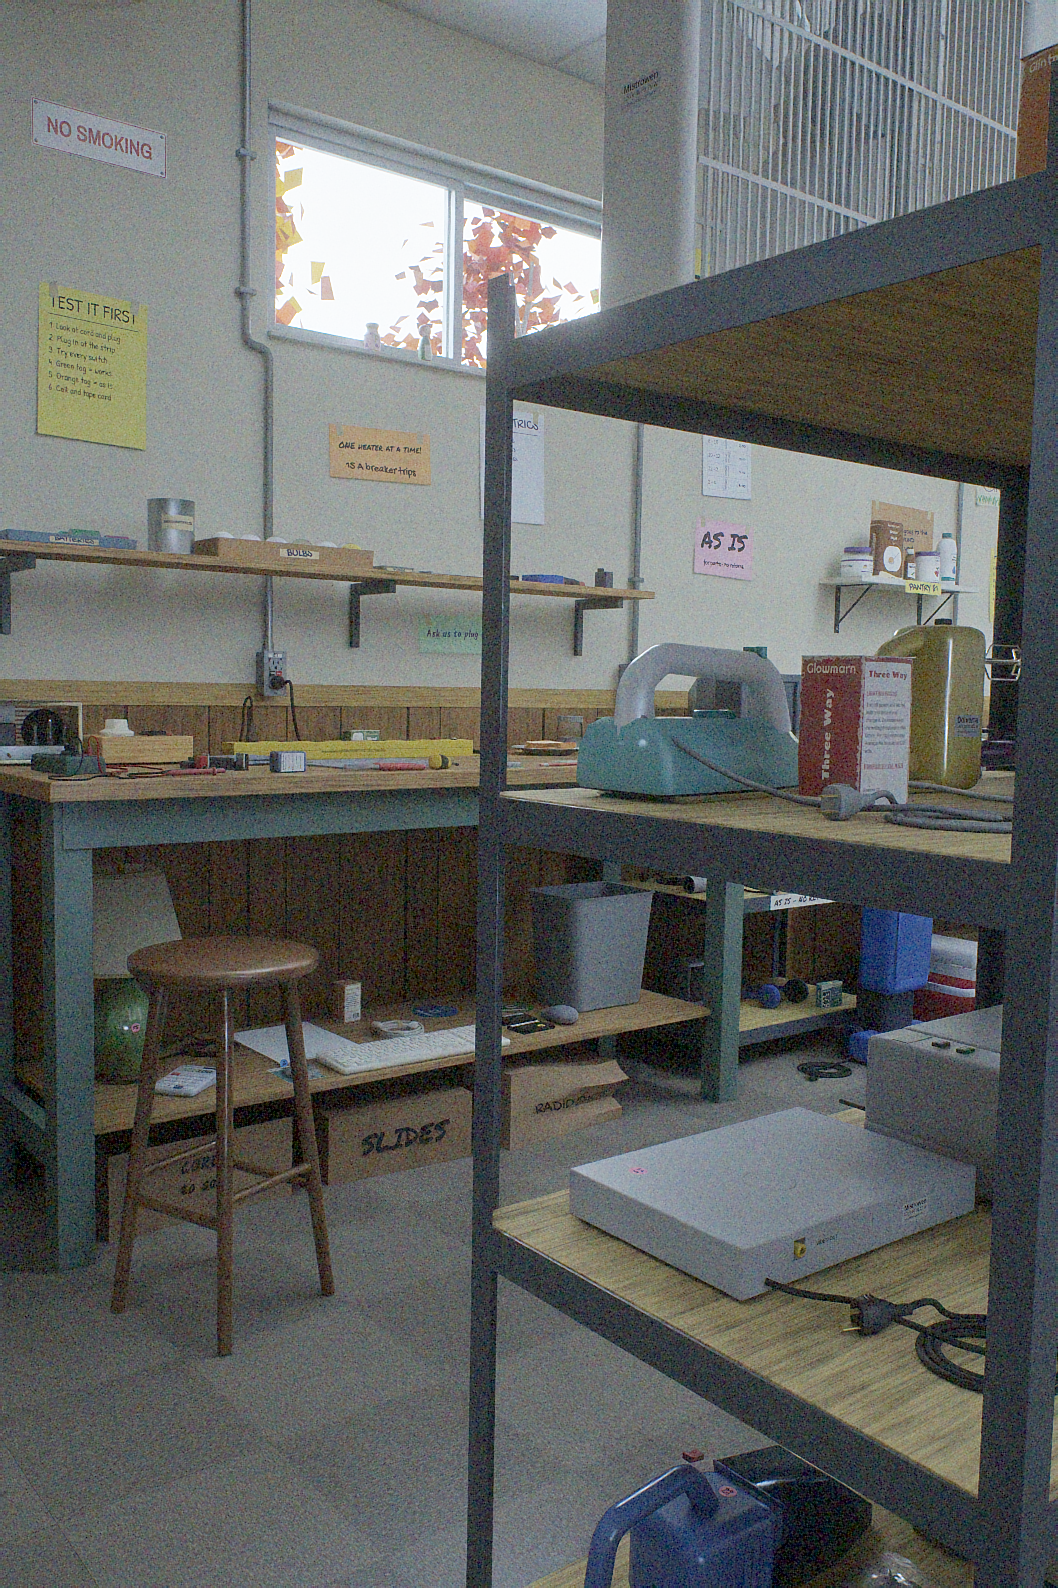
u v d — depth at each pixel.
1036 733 0.811
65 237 2.851
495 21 3.338
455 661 3.562
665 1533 1.322
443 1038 3.042
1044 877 0.811
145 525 3.010
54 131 2.818
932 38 1.301
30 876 2.912
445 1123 2.995
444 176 3.494
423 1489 1.784
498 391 1.228
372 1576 1.609
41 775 2.442
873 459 1.593
